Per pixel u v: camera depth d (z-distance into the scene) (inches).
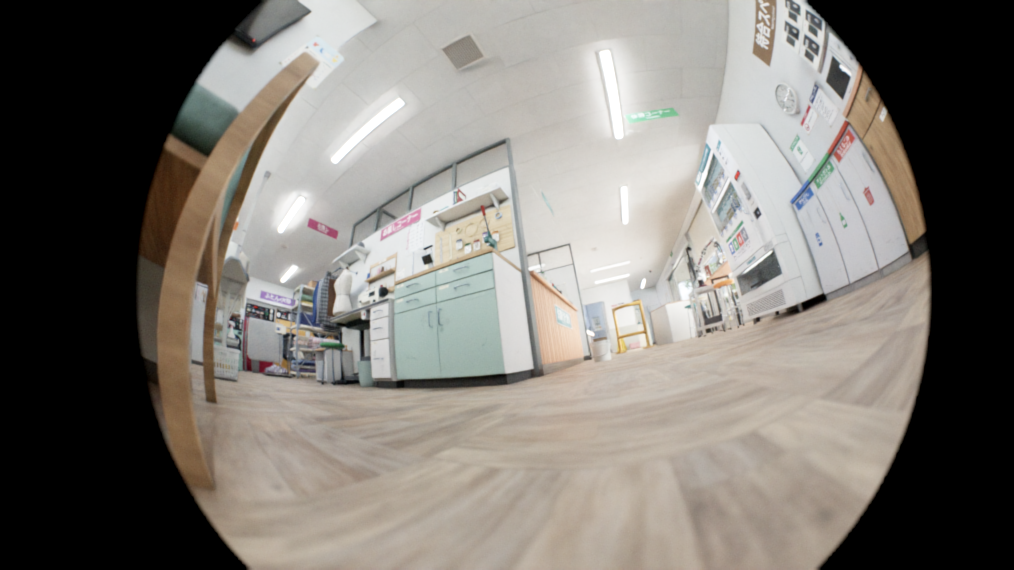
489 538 3.84
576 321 158.39
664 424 10.23
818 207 32.97
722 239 86.78
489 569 2.67
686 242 202.07
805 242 43.75
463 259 65.94
